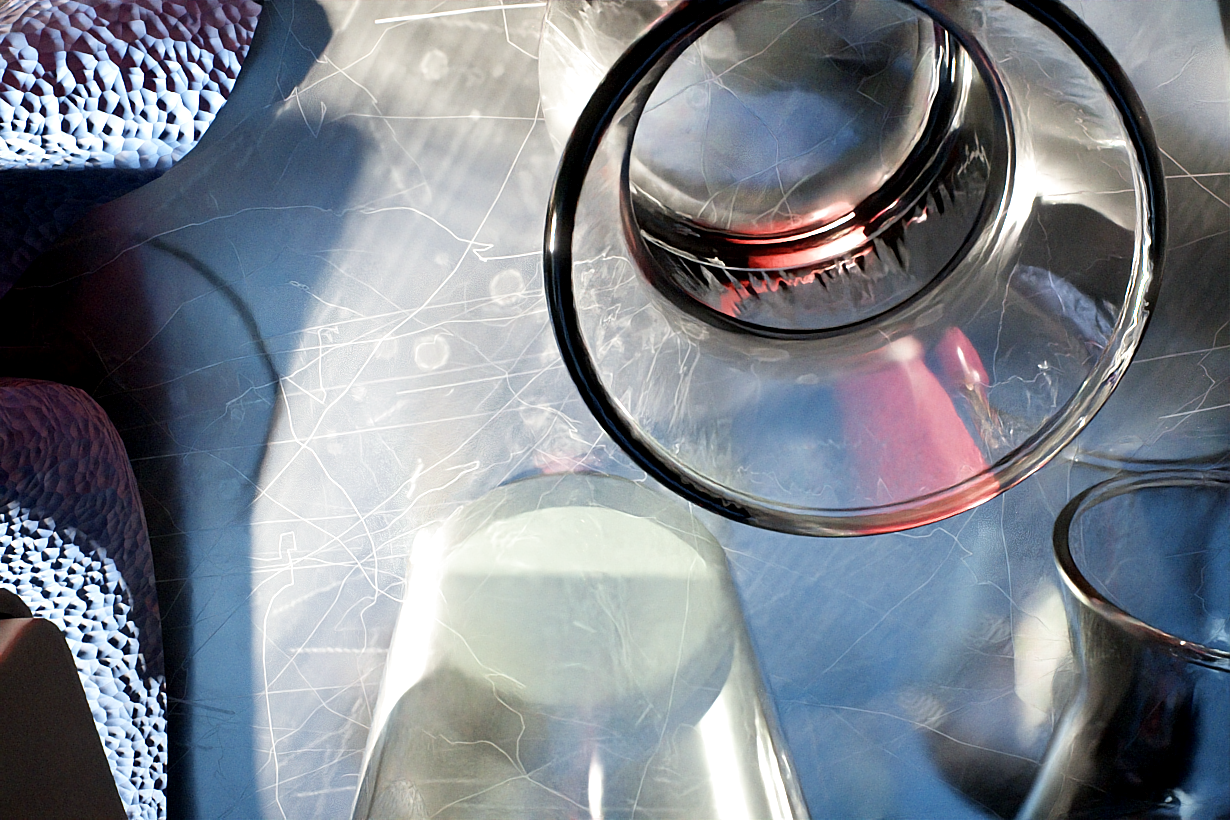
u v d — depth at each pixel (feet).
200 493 0.817
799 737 0.917
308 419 0.802
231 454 0.808
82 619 0.770
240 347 0.781
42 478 0.682
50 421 0.680
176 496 0.817
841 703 0.907
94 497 0.721
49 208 0.716
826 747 0.921
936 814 0.952
